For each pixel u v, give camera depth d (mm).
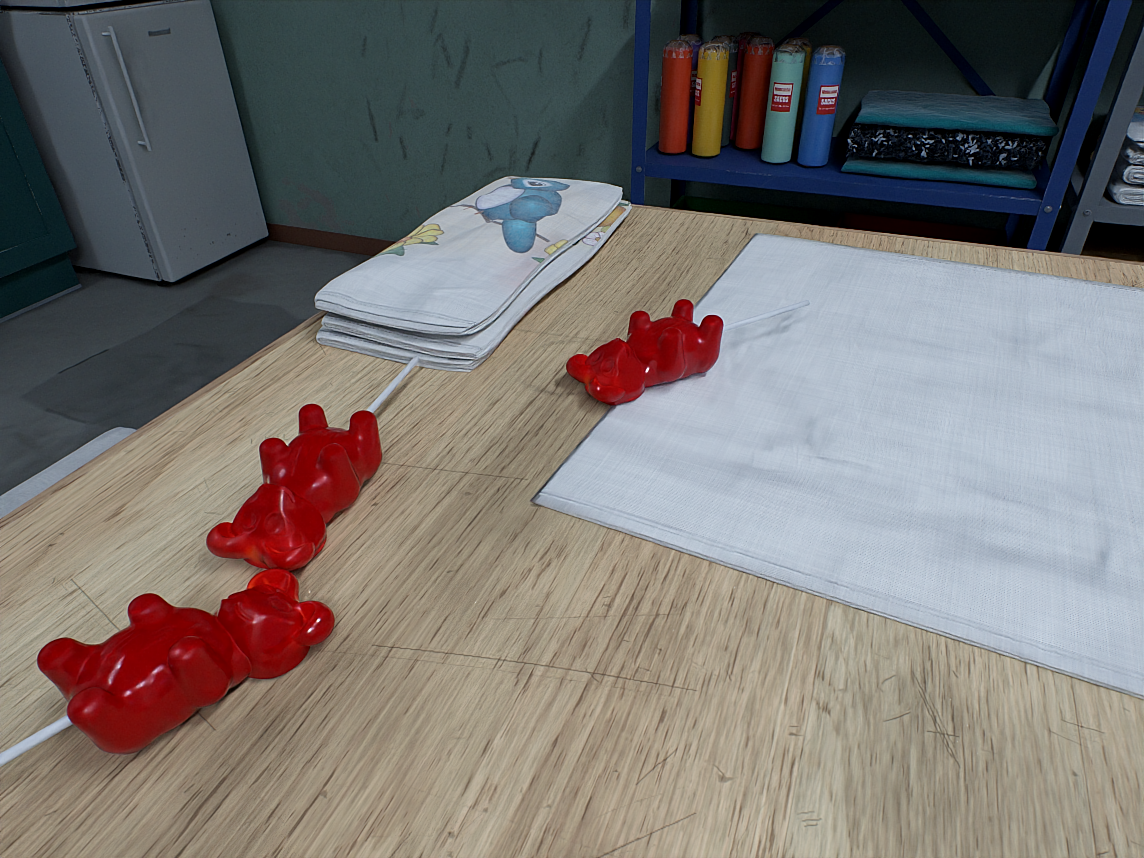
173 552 378
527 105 2305
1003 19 1755
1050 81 1782
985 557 361
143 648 284
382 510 402
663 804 268
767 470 419
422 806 269
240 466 436
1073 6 1695
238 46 2589
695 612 340
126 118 2290
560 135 2315
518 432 460
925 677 310
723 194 2219
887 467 421
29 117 2406
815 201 2130
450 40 2290
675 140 1852
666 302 606
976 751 283
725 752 284
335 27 2413
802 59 1669
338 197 2765
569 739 290
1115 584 345
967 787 271
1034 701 300
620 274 654
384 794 273
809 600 345
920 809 265
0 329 2389
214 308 2489
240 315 2442
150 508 407
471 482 420
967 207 1615
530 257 608
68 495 417
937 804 266
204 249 2653
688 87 1796
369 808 269
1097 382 489
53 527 396
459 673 316
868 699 302
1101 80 1414
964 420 457
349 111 2556
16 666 323
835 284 622
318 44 2468
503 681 312
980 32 1784
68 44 2185
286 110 2651
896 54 1872
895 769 277
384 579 361
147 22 2289
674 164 1816
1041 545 367
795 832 259
